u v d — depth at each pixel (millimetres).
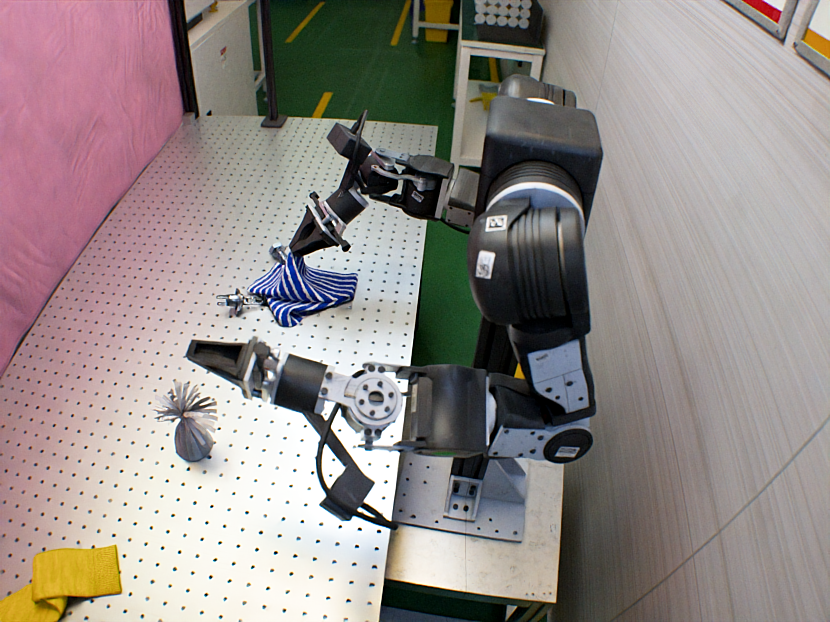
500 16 2281
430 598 1362
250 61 2259
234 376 579
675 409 836
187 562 666
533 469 1126
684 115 858
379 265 1094
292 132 1470
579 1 1609
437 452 578
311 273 1060
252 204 1227
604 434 1177
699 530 686
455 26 4093
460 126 2445
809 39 479
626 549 941
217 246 1120
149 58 1253
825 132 471
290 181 1296
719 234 733
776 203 579
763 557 517
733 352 670
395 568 970
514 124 544
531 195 511
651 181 1018
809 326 502
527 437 583
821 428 459
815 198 496
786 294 552
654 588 787
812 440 472
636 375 1030
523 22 2291
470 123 2824
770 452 549
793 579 454
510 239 465
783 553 482
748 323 637
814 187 497
